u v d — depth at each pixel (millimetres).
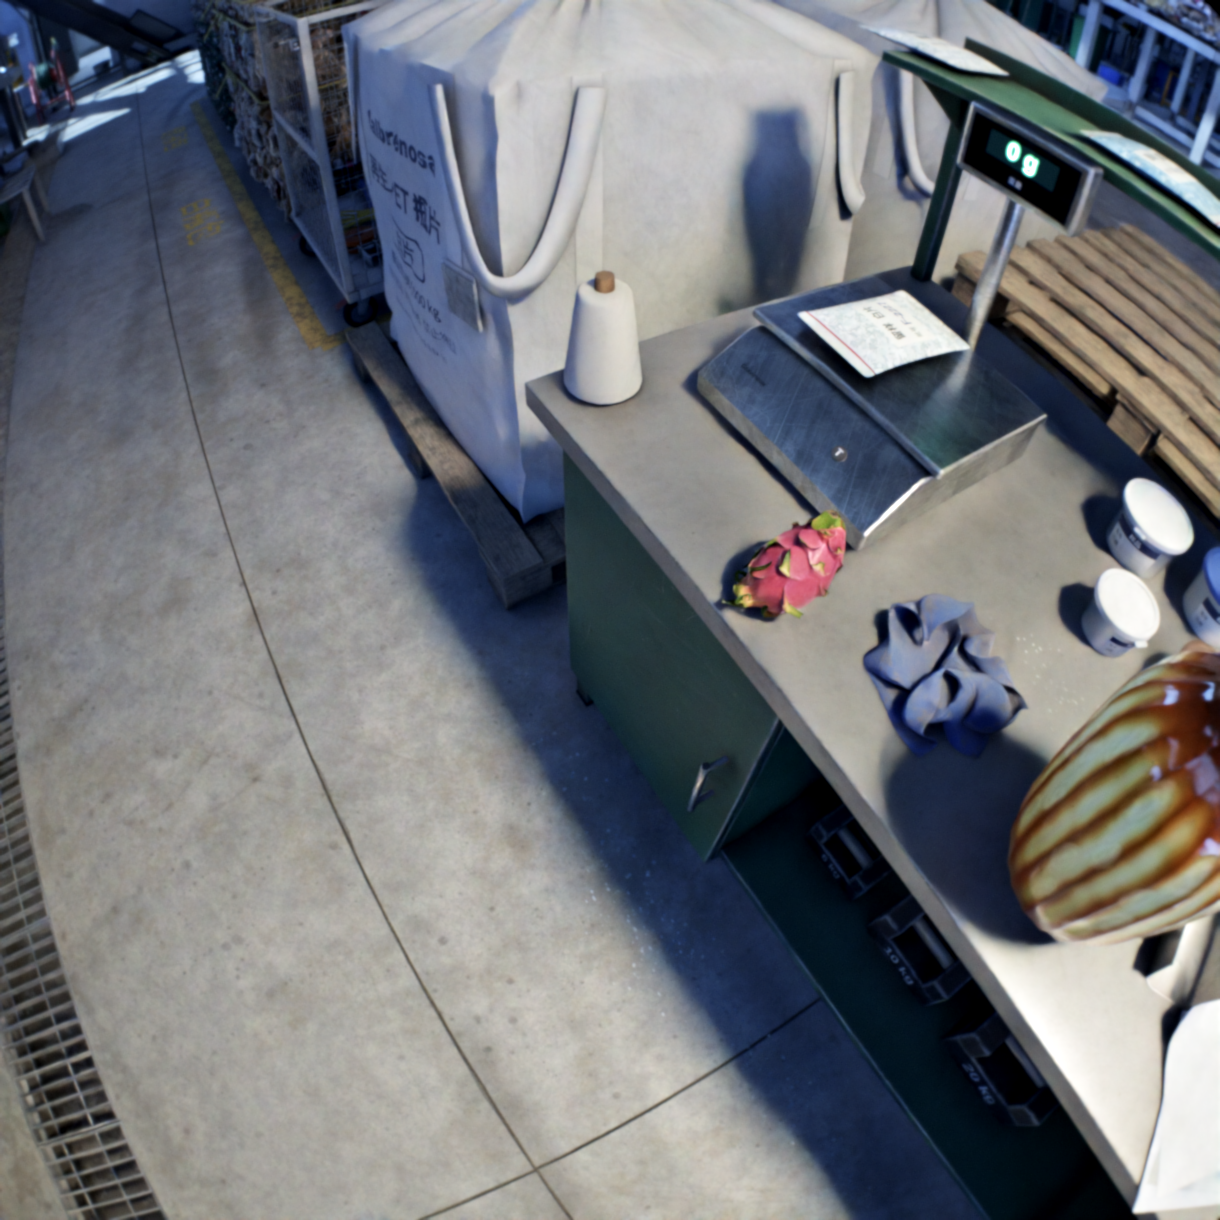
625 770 1568
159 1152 1049
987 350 1035
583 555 1173
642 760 1390
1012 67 753
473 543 1885
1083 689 711
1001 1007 559
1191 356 1364
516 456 1625
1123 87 7125
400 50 1080
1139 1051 492
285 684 1661
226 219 2994
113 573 1832
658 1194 1089
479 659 1707
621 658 1233
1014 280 1440
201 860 1421
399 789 1534
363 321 2380
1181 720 379
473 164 1074
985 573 794
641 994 1314
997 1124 973
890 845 641
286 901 1388
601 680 1393
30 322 2644
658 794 1397
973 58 737
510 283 1202
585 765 1573
